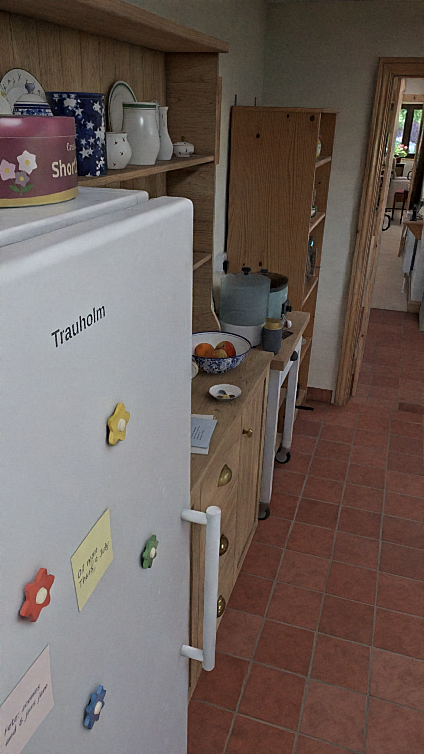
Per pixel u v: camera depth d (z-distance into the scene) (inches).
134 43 66.34
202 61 74.63
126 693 29.84
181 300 28.62
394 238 362.70
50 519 19.45
